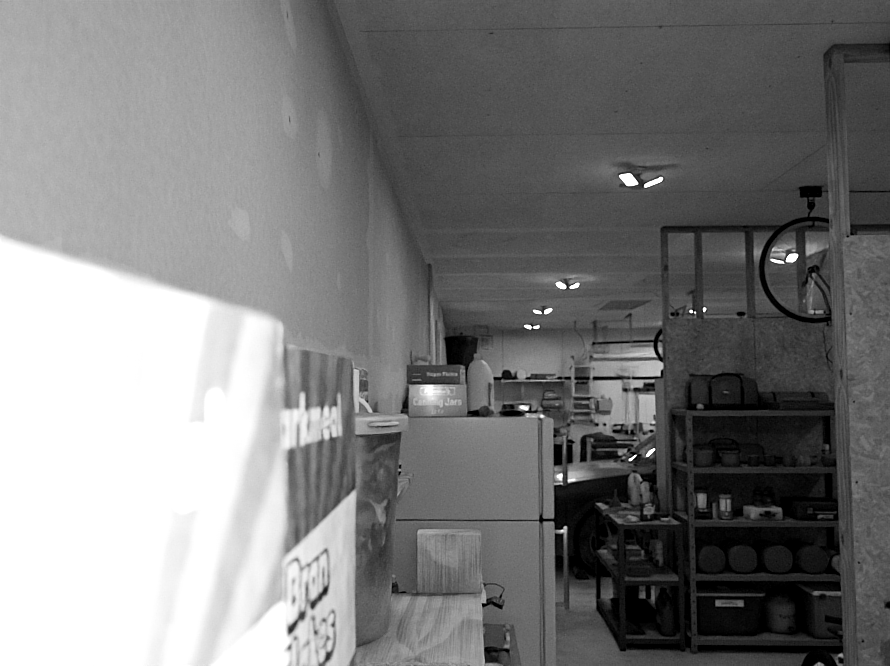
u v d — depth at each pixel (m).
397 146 4.396
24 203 0.837
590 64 3.304
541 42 3.096
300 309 2.193
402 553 3.415
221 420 0.155
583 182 5.159
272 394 0.185
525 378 16.459
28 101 0.845
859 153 4.547
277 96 1.942
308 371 0.319
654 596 6.912
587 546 8.202
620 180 5.112
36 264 0.101
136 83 1.120
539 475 3.430
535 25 2.952
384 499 0.909
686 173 4.953
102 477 0.114
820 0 2.769
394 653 0.854
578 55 3.216
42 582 0.100
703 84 3.522
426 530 1.143
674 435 6.386
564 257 8.016
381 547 0.906
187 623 0.139
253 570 0.169
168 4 1.240
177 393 0.137
